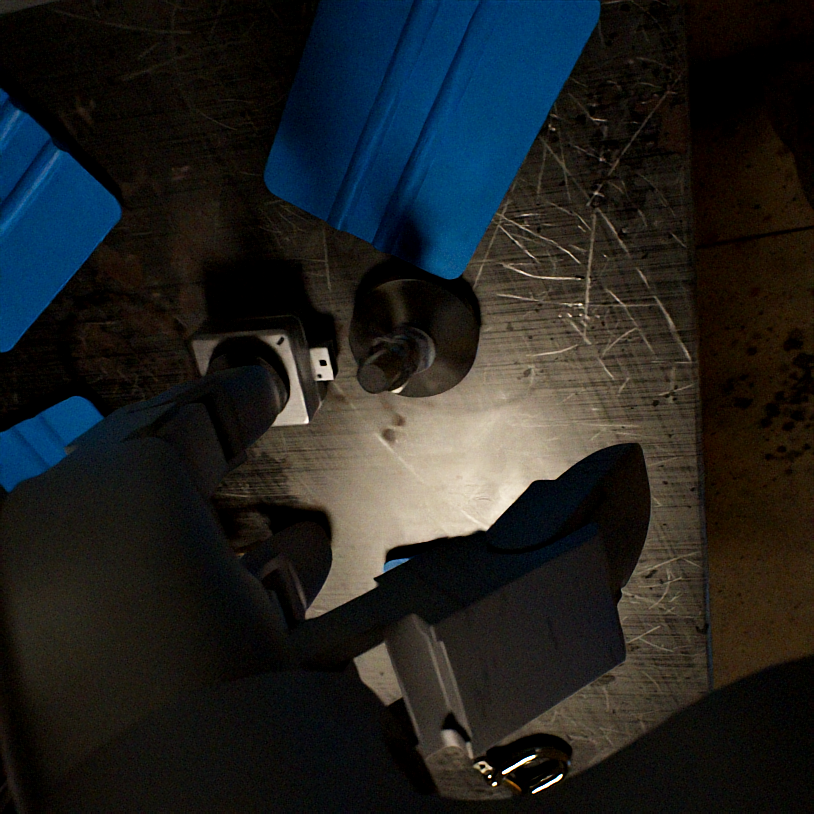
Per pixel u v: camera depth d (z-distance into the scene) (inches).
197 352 10.91
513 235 10.21
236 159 10.25
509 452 12.17
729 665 62.48
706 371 48.43
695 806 2.10
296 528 9.43
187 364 12.23
